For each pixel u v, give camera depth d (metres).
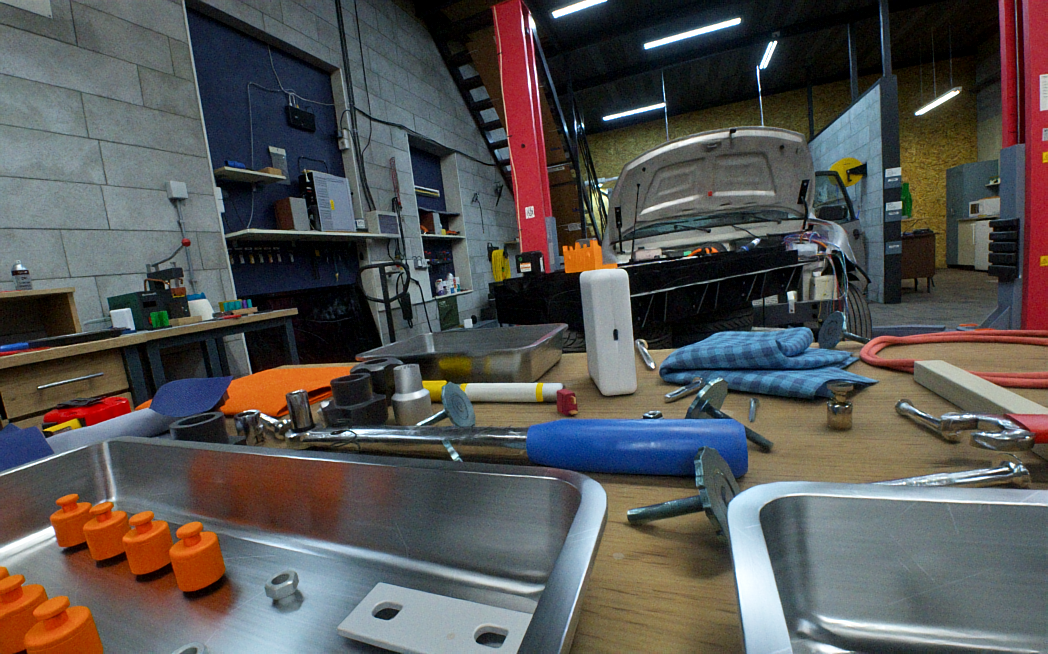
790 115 8.479
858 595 0.111
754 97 8.604
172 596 0.164
